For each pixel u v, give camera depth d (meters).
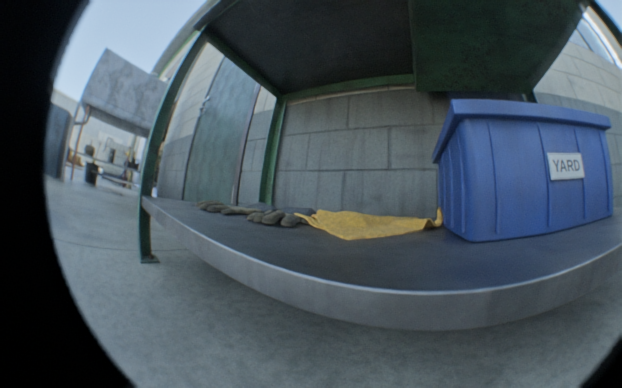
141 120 0.982
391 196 0.725
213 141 1.185
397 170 0.746
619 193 0.290
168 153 1.567
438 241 0.231
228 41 0.542
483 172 0.209
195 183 1.166
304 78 0.856
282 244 0.182
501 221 0.189
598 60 0.406
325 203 0.799
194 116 1.451
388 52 0.669
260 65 0.729
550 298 0.054
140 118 0.966
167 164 1.517
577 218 0.141
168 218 0.182
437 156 0.425
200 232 0.153
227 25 0.460
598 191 0.127
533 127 0.193
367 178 0.770
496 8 0.265
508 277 0.080
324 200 0.803
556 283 0.056
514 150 0.199
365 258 0.157
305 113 0.946
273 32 0.548
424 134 0.742
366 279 0.107
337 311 0.094
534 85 0.489
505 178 0.198
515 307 0.063
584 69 0.482
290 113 0.980
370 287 0.095
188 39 3.543
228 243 0.143
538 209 0.173
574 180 0.154
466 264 0.123
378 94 0.848
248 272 0.119
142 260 0.227
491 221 0.193
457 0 0.286
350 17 0.506
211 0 2.721
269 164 0.909
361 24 0.536
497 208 0.190
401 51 0.655
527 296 0.062
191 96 1.655
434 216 0.660
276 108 0.959
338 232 0.285
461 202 0.233
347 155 0.819
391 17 0.495
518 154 0.196
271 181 0.881
